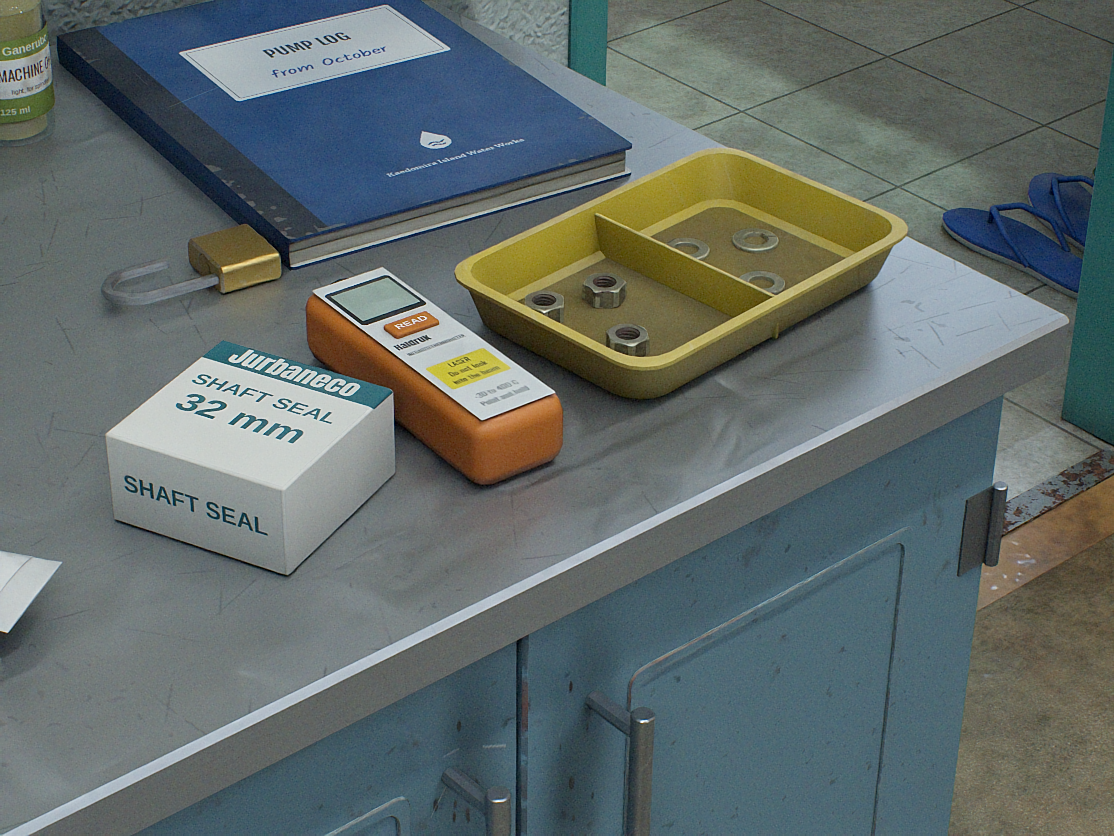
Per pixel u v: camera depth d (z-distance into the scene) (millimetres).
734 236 1294
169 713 970
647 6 3844
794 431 1149
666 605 1145
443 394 1106
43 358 1194
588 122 1381
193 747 956
